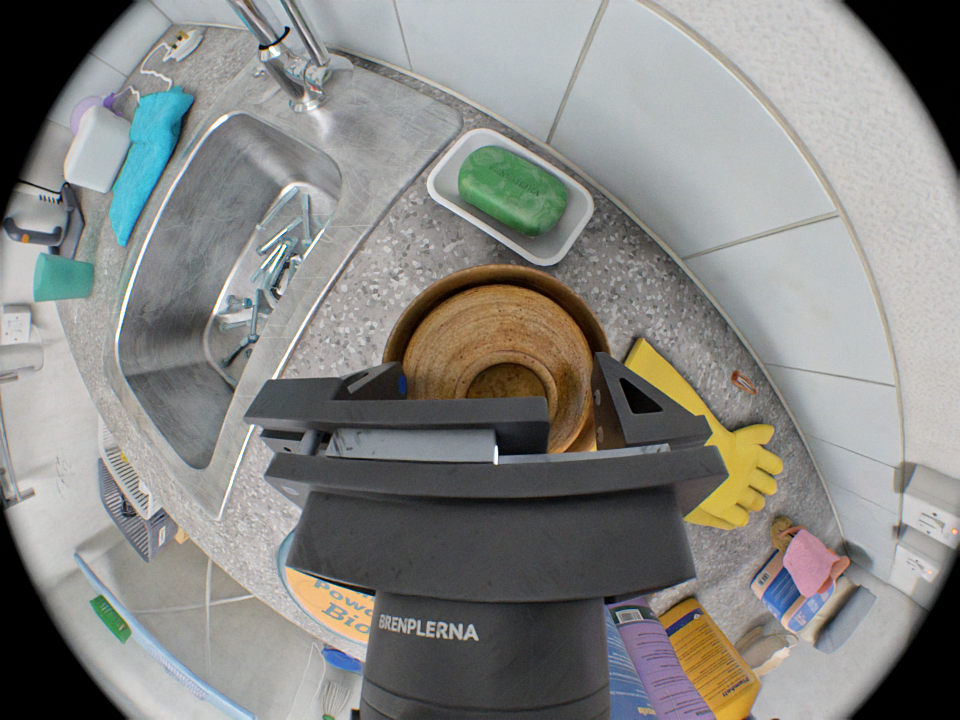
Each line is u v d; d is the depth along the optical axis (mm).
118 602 328
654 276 222
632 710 81
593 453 63
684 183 145
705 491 52
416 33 137
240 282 368
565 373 121
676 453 51
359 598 133
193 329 343
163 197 187
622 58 92
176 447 230
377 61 185
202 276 311
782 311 158
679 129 112
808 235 96
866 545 216
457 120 198
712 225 156
